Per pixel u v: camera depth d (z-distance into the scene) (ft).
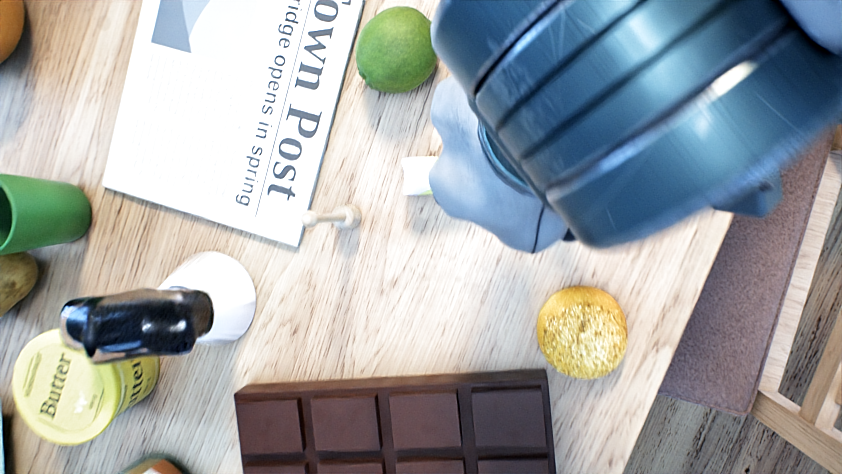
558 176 0.399
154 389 1.777
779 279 2.379
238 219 1.666
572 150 0.375
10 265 1.651
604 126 0.352
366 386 1.577
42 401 1.557
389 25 1.394
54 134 1.773
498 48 0.373
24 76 1.776
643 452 3.957
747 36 0.322
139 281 1.760
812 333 3.736
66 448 1.841
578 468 1.584
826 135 2.322
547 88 0.363
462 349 1.614
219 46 1.640
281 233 1.648
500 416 1.487
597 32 0.336
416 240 1.614
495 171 0.742
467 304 1.603
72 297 1.801
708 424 3.877
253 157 1.646
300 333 1.688
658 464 3.947
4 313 1.732
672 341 1.522
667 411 3.914
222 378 1.737
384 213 1.624
